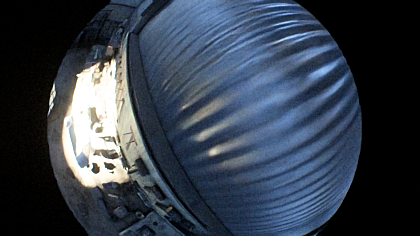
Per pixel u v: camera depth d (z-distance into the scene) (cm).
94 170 49.1
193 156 43.5
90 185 35.1
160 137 44.6
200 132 39.2
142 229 49.9
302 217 16.1
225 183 37.2
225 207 42.2
